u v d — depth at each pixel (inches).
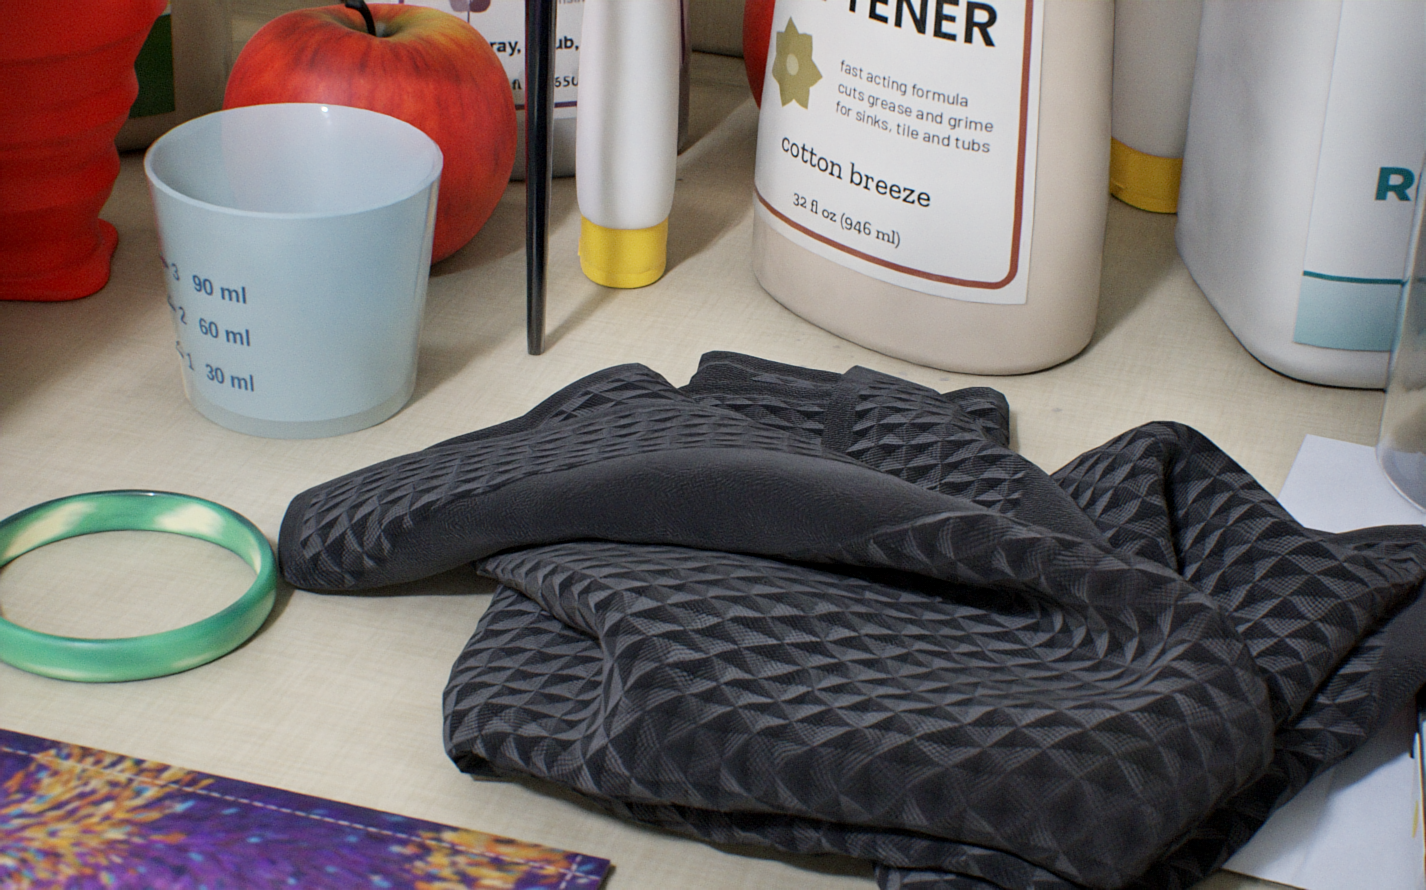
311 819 21.05
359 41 28.28
